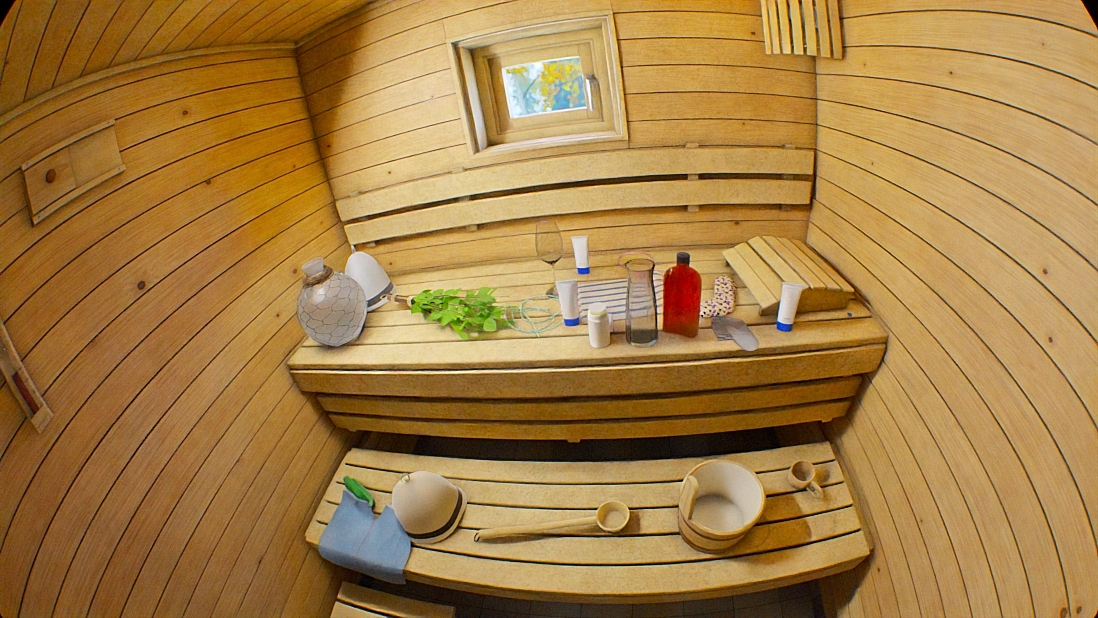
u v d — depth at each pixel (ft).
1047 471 0.551
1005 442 0.984
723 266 3.818
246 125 2.784
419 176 4.168
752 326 2.900
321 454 3.913
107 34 0.624
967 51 0.827
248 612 2.161
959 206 1.411
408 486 3.055
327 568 3.514
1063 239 0.521
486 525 3.287
